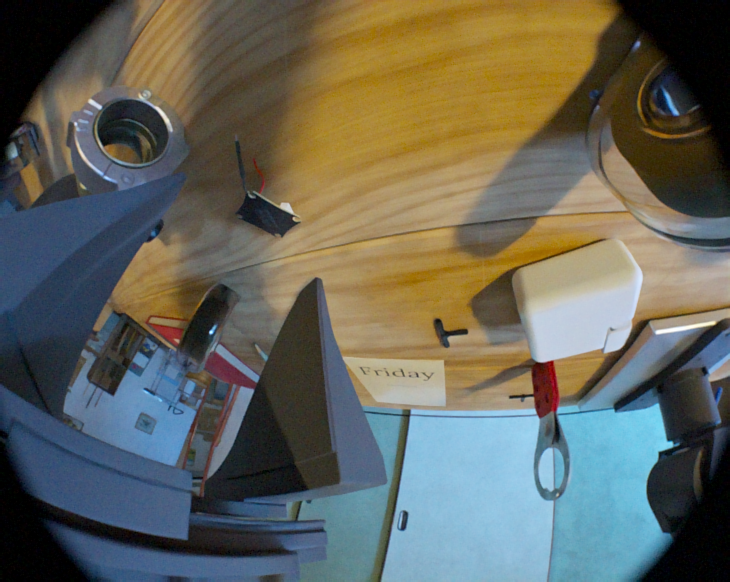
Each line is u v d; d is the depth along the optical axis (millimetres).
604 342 106
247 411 90
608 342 104
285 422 72
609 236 89
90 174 55
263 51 64
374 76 69
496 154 82
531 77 55
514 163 82
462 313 163
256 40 60
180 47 58
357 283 162
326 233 134
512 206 97
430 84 68
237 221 138
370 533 1242
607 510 755
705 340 86
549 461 1111
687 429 92
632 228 80
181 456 2192
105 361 2944
